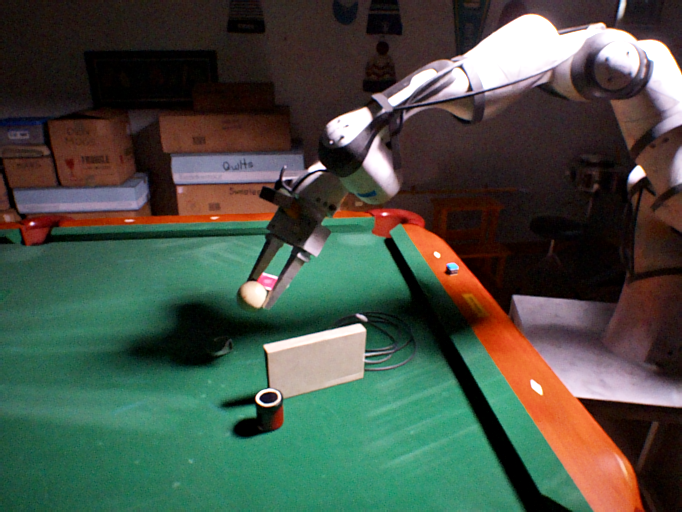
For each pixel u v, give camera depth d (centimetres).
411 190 299.8
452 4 262.9
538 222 265.7
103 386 82.3
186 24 252.2
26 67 251.4
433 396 80.7
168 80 261.4
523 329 104.4
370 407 78.1
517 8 265.3
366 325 101.8
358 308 108.6
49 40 247.5
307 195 82.9
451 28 268.0
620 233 239.3
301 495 62.2
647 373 89.5
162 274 124.5
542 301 116.1
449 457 68.3
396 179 79.8
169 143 233.7
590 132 302.4
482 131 294.4
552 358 94.1
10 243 143.5
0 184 240.0
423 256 126.5
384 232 162.8
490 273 292.2
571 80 70.8
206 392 81.2
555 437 66.4
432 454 68.8
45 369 86.5
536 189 314.4
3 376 84.3
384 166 76.4
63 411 76.3
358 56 268.7
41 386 82.0
